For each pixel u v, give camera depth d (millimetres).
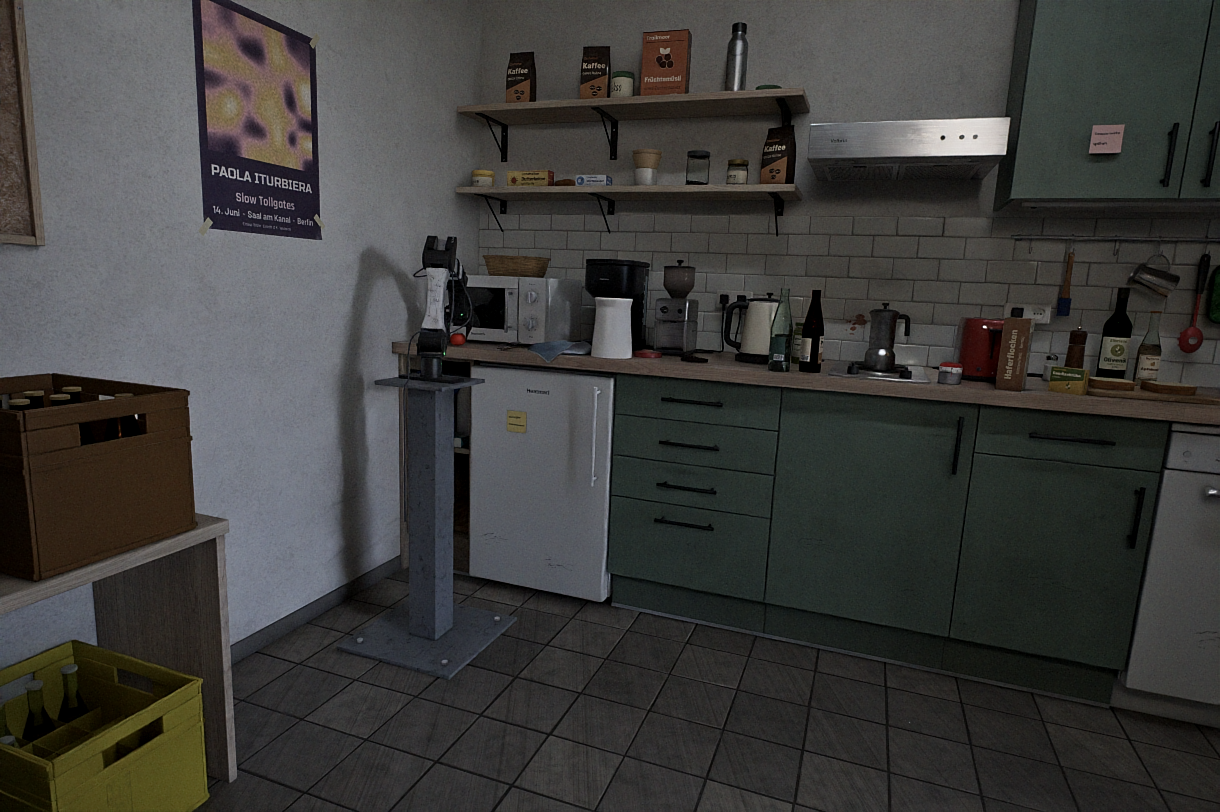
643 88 2615
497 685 2032
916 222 2498
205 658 1561
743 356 2420
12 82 1408
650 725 1876
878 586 2166
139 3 1635
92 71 1555
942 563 2092
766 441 2222
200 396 1889
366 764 1678
